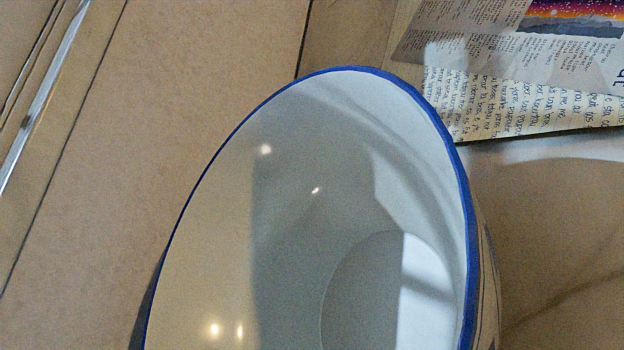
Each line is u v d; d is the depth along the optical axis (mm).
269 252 348
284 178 335
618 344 196
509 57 297
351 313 309
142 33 413
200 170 425
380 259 308
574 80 257
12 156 338
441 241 267
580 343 207
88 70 348
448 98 325
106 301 347
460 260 246
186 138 422
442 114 323
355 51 443
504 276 245
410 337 268
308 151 318
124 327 352
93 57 353
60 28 462
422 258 283
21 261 315
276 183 337
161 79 417
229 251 341
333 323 318
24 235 299
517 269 242
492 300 168
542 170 252
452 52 338
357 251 328
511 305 237
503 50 303
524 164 262
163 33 428
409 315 274
